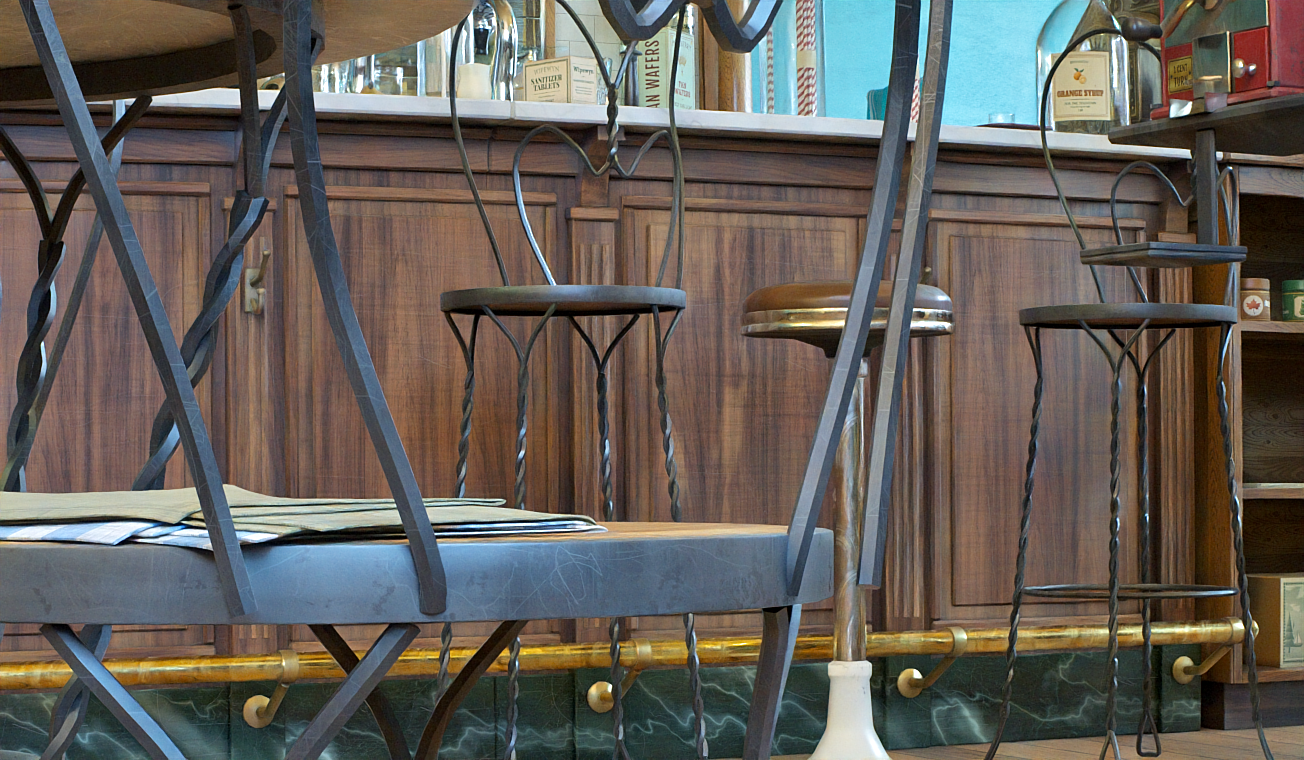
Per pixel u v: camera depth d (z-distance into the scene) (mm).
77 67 1576
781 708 4678
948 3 979
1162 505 4965
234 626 4302
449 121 4373
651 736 4586
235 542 782
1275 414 5446
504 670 4300
